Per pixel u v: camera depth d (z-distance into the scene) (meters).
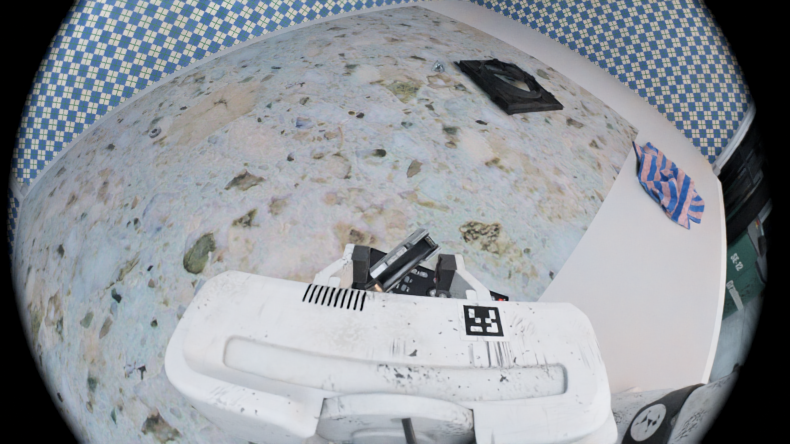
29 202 0.312
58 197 0.331
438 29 0.745
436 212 0.362
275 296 0.124
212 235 0.322
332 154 0.408
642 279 0.321
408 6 0.884
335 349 0.105
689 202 0.368
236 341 0.103
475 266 0.323
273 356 0.101
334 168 0.393
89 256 0.279
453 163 0.413
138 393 0.200
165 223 0.325
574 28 0.777
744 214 0.577
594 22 0.700
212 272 0.295
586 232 0.362
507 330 0.117
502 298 0.281
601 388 0.088
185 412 0.204
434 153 0.422
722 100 0.422
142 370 0.217
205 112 0.464
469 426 0.080
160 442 0.176
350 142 0.425
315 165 0.395
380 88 0.517
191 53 0.580
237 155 0.400
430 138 0.441
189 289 0.280
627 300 0.303
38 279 0.230
